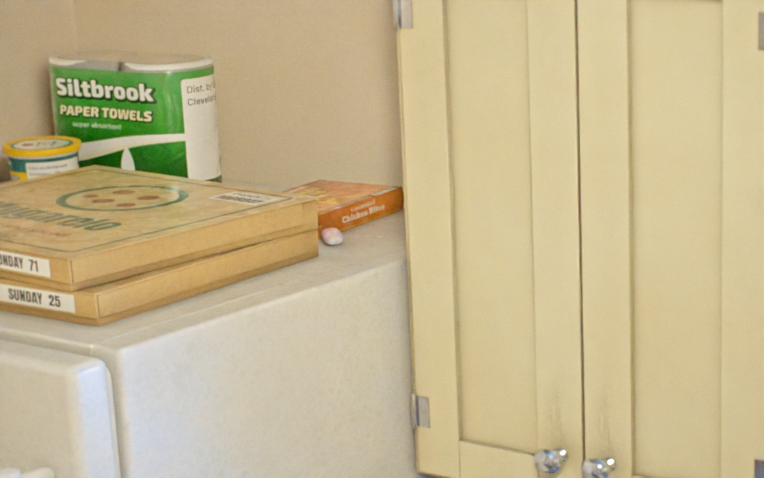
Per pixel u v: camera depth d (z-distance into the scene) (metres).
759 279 2.117
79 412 2.049
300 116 2.847
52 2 3.013
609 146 2.179
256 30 2.851
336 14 2.761
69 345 2.118
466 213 2.324
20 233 2.262
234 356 2.211
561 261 2.256
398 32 2.324
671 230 2.172
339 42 2.771
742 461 2.191
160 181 2.519
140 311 2.211
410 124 2.325
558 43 2.180
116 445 2.112
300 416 2.312
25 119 3.009
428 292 2.378
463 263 2.346
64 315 2.187
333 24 2.769
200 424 2.187
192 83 2.671
